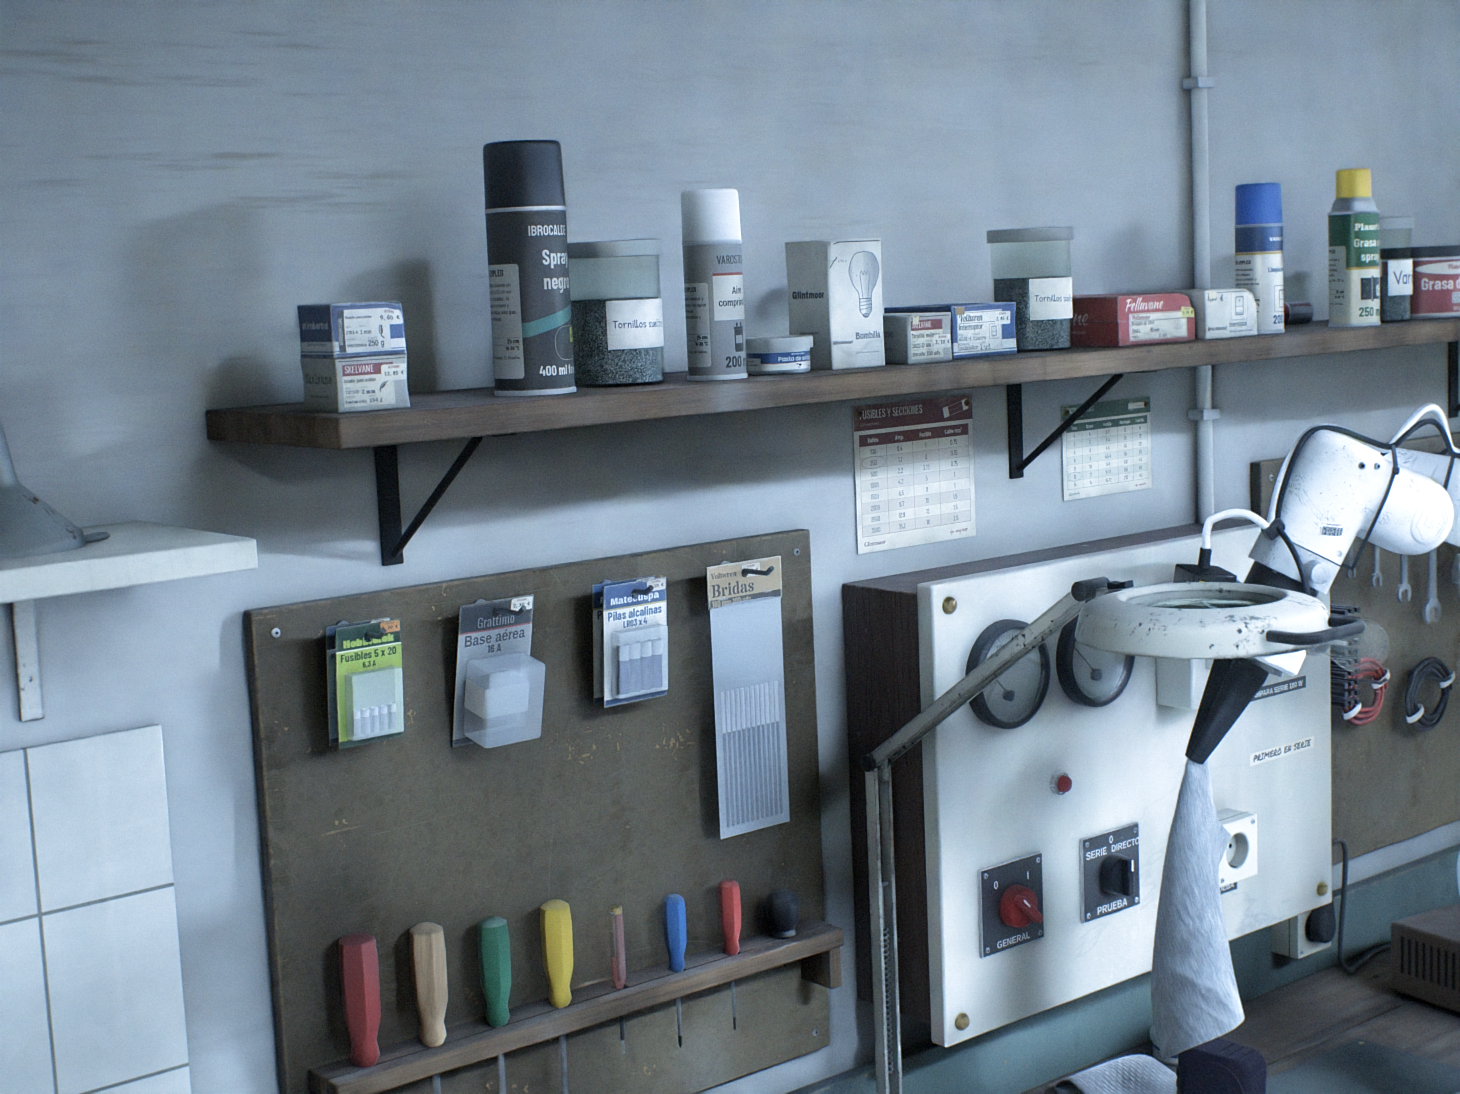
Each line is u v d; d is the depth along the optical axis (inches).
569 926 72.80
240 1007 67.31
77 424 62.52
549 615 73.14
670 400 65.74
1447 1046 93.49
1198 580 71.35
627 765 75.78
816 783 81.73
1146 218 92.77
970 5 84.93
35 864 62.33
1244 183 97.00
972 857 80.44
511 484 72.50
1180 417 95.24
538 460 73.14
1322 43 100.05
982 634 79.72
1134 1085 89.56
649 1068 77.43
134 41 62.79
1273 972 101.52
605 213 74.20
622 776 75.67
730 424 78.51
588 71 73.30
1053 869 83.47
